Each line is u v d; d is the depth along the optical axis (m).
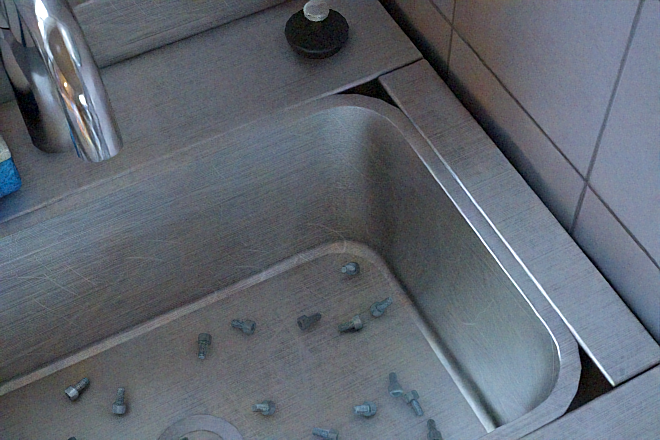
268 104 0.696
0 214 0.643
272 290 0.785
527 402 0.651
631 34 0.517
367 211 0.774
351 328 0.765
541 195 0.672
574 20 0.558
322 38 0.715
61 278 0.687
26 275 0.669
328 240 0.805
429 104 0.695
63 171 0.663
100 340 0.755
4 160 0.626
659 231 0.563
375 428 0.718
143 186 0.663
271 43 0.730
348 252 0.805
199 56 0.723
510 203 0.645
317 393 0.734
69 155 0.671
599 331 0.590
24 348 0.720
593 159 0.596
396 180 0.719
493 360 0.679
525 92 0.638
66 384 0.739
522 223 0.636
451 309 0.713
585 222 0.633
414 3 0.733
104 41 0.700
